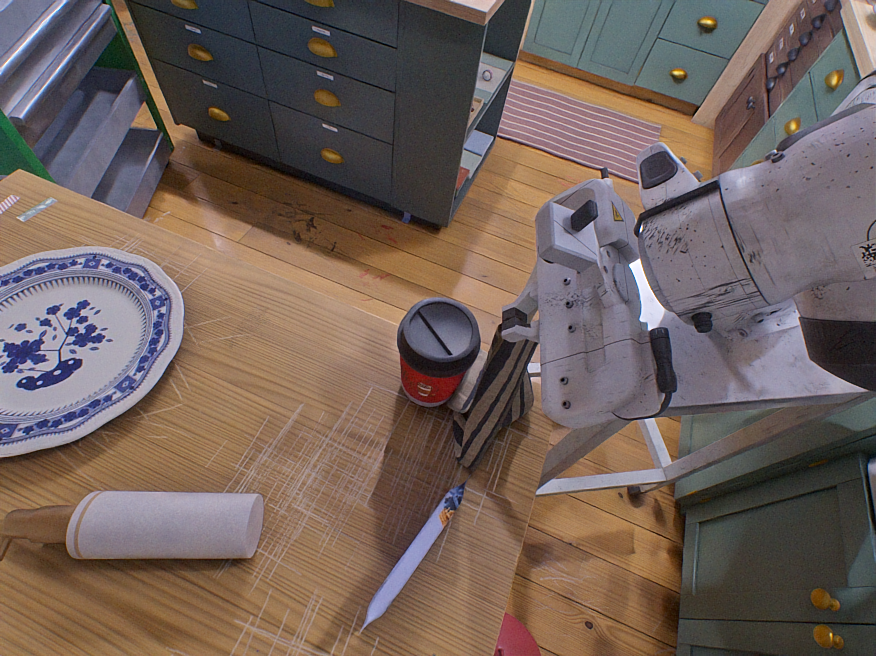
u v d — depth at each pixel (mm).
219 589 404
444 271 1788
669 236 270
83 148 1470
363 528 446
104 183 1723
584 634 1174
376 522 450
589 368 312
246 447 474
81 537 369
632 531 1330
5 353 489
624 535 1321
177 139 2019
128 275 548
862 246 217
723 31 2267
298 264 1719
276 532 434
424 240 1866
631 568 1274
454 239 1890
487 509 470
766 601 907
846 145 216
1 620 374
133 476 446
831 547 825
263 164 1998
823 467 902
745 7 2167
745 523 1059
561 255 277
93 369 491
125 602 391
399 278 1741
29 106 1100
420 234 1882
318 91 1521
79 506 379
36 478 435
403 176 1673
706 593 1093
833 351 298
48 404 465
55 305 527
